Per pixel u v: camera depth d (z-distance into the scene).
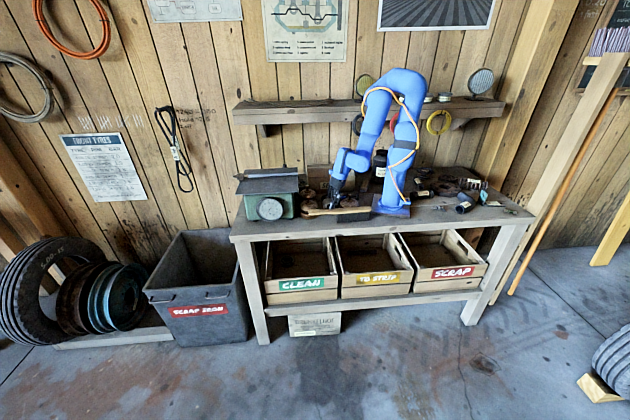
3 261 1.862
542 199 1.189
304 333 1.603
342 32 1.304
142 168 1.589
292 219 1.224
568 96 1.586
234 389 1.376
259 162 1.634
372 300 1.448
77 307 1.377
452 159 1.746
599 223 2.198
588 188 1.985
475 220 1.201
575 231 2.225
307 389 1.373
